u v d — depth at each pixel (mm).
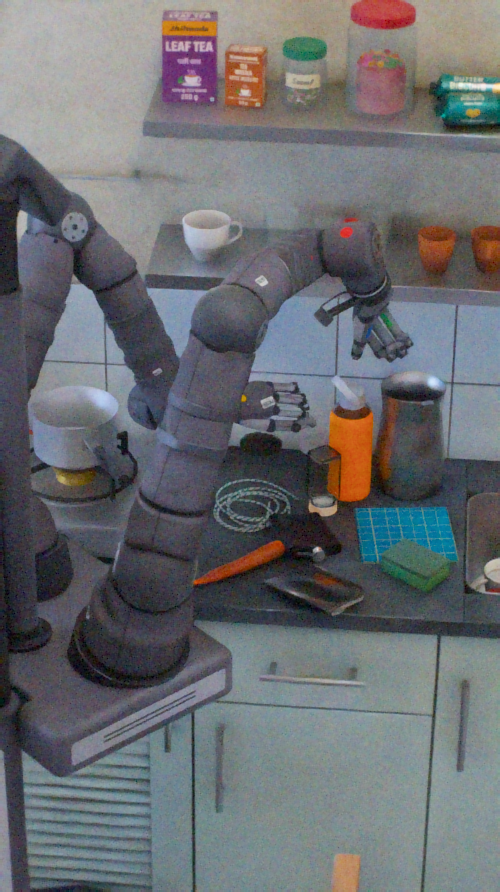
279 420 3524
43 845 3792
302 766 3640
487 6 3469
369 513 3712
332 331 3774
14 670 3072
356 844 3712
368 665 3526
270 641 3521
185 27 3418
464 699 3488
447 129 3396
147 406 3396
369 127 3400
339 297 3523
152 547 2924
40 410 3641
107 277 3247
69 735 2960
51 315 3205
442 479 3817
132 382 3862
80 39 3562
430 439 3704
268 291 2902
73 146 3657
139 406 3415
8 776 3050
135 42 3555
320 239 3168
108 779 3704
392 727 3583
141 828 3752
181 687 3074
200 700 3111
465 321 3741
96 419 3680
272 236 3668
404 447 3703
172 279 3535
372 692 3552
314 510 3710
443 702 3548
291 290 3026
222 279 3527
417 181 3629
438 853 3705
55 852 3790
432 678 3527
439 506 3741
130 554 2942
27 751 3020
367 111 3440
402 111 3458
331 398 3839
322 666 3536
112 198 3697
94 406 3670
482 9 3472
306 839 3717
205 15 3436
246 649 3533
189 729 3624
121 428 3910
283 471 3835
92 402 3668
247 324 2842
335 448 3708
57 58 3582
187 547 2929
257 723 3605
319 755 3625
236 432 3891
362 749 3611
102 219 3718
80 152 3661
